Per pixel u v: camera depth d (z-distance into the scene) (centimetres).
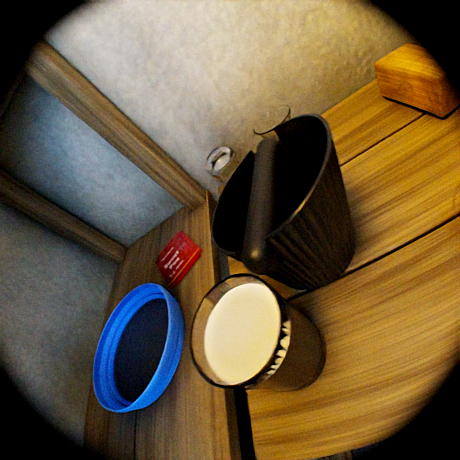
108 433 28.4
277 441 18.1
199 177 48.1
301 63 35.1
